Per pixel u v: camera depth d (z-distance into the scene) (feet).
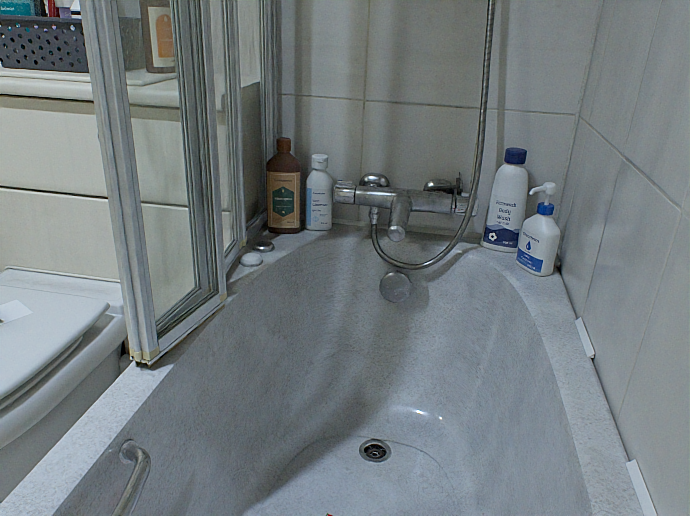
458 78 3.871
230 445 3.389
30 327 3.443
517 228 3.964
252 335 3.580
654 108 2.416
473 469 3.780
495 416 3.636
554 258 3.675
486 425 3.766
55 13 3.986
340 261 4.225
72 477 2.026
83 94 3.579
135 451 2.221
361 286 4.286
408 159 4.167
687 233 1.962
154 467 2.535
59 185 3.967
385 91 3.999
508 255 4.006
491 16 3.494
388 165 4.214
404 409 4.322
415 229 4.360
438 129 4.036
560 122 3.862
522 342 3.320
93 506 2.102
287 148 3.964
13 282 4.152
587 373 2.731
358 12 3.820
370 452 4.054
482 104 3.657
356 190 4.019
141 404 2.417
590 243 3.168
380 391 4.393
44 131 3.815
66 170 3.907
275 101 4.112
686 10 2.192
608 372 2.615
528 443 2.947
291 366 4.130
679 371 1.900
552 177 4.023
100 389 4.147
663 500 1.906
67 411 3.766
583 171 3.512
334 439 4.109
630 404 2.298
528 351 3.196
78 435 2.215
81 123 3.737
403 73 3.926
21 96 3.776
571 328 3.115
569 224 3.717
